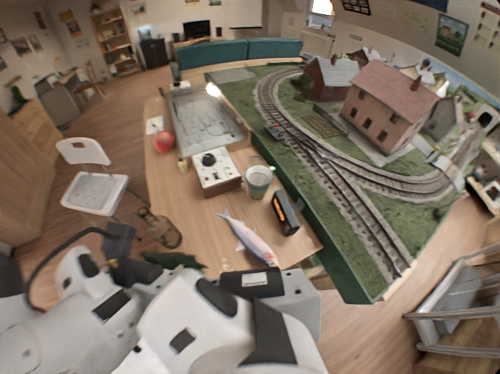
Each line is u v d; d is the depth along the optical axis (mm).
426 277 1000
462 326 549
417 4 1076
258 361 58
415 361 633
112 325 107
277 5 3667
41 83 1673
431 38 1323
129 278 170
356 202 490
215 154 581
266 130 668
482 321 433
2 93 1036
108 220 1324
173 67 2048
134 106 2493
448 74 1451
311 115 765
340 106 845
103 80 3358
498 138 1022
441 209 468
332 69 750
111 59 3151
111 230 167
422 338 656
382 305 935
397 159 617
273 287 142
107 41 2860
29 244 1090
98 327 95
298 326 92
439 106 637
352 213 468
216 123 727
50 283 930
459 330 544
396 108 497
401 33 1726
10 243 972
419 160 623
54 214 1317
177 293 86
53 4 1551
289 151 617
